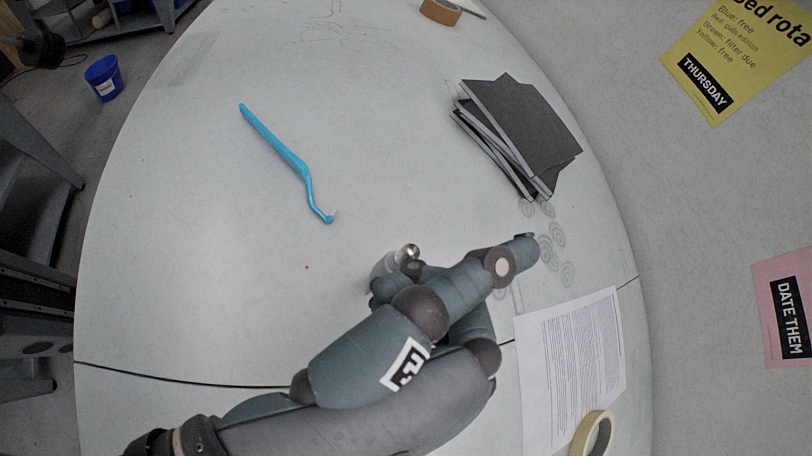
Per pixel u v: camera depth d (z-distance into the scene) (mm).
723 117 202
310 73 307
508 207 327
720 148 222
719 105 205
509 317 261
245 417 56
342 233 237
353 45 366
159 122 204
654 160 388
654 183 395
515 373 236
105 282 128
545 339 266
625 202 476
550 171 341
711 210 256
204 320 163
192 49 258
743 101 154
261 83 274
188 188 197
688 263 306
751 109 143
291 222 224
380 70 356
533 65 660
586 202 424
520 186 336
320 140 269
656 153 381
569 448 209
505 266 96
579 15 486
